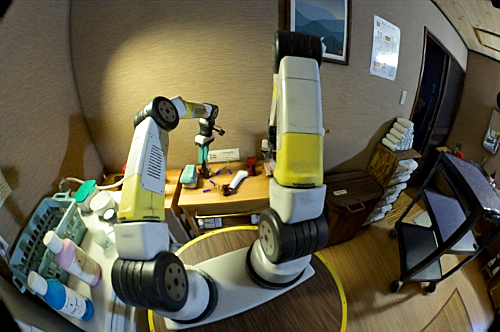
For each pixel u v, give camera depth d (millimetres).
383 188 1098
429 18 502
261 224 333
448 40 578
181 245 702
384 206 1337
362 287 904
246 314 304
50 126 401
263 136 980
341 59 752
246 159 980
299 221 279
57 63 352
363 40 694
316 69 270
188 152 961
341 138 1075
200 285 278
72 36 372
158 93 736
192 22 572
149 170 287
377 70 807
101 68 565
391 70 808
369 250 1188
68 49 398
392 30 634
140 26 514
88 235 363
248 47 689
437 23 505
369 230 1379
